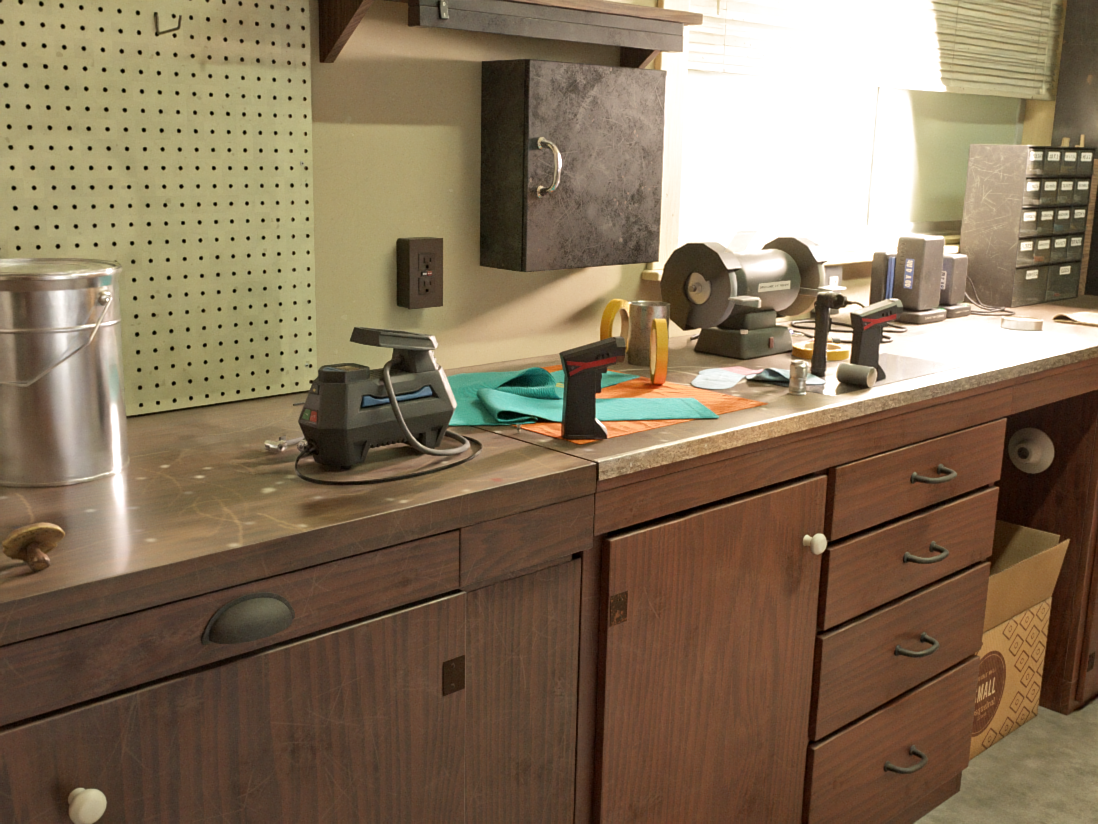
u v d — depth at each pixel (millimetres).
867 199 3048
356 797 1336
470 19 1791
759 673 1853
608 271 2332
